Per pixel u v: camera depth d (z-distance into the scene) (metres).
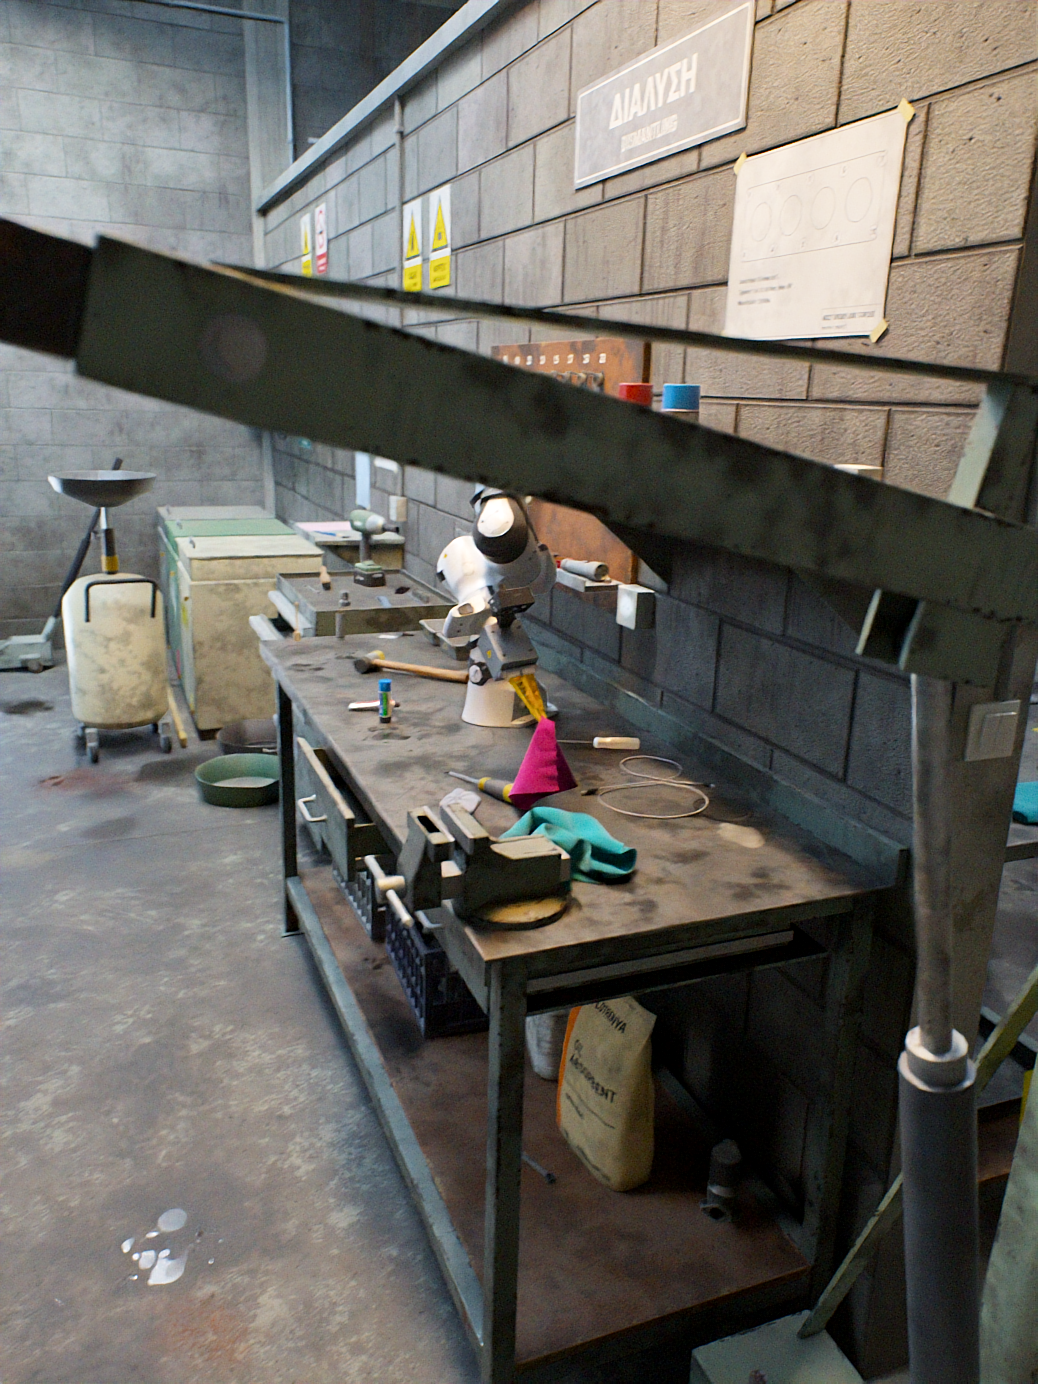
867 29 1.574
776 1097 2.002
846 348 1.660
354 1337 1.887
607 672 2.517
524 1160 2.041
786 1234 1.892
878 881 1.633
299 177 5.130
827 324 1.692
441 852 1.400
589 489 0.726
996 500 0.888
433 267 3.445
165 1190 2.210
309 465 5.572
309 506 5.655
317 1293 1.974
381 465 4.237
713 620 2.070
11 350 5.934
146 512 6.410
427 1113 2.168
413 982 2.485
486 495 1.879
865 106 1.587
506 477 0.701
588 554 2.519
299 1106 2.467
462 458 0.687
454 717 2.372
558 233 2.578
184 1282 1.992
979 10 1.388
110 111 5.818
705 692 2.118
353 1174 2.263
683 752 2.171
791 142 1.752
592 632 2.574
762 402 1.875
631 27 2.192
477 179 3.043
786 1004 1.945
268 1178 2.247
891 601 0.923
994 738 1.539
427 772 2.033
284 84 6.093
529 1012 1.518
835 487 0.801
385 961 2.726
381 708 2.308
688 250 2.052
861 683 1.686
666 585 2.226
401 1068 2.306
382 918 2.822
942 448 1.492
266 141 6.133
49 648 5.964
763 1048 2.027
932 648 0.886
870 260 1.593
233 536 5.261
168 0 5.758
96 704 4.562
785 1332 1.707
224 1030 2.744
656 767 2.094
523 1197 1.955
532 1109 2.188
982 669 0.913
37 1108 2.446
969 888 1.623
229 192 6.130
